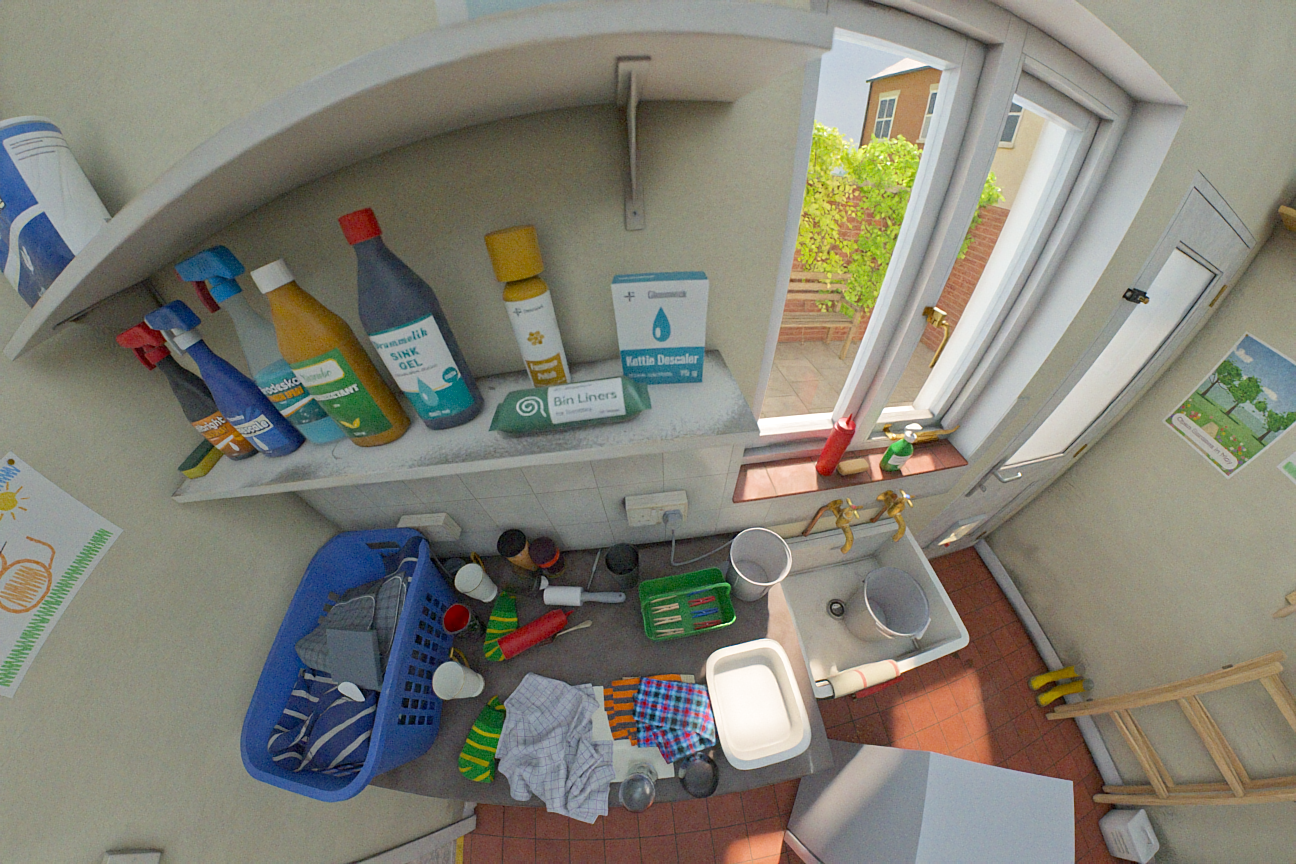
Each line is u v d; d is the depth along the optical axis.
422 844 0.629
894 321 0.604
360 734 0.391
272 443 0.344
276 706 0.401
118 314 0.188
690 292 0.330
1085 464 0.985
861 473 0.821
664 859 0.839
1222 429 0.427
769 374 0.691
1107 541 0.873
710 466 0.692
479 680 0.636
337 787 0.315
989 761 0.879
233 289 0.219
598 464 0.650
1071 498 1.058
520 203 0.309
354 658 0.454
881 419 0.857
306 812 0.383
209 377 0.257
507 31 0.101
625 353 0.387
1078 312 0.443
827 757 0.515
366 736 0.396
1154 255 0.320
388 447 0.365
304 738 0.379
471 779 0.493
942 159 0.363
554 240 0.347
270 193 0.202
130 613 0.220
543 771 0.492
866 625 0.873
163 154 0.139
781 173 0.307
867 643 0.944
